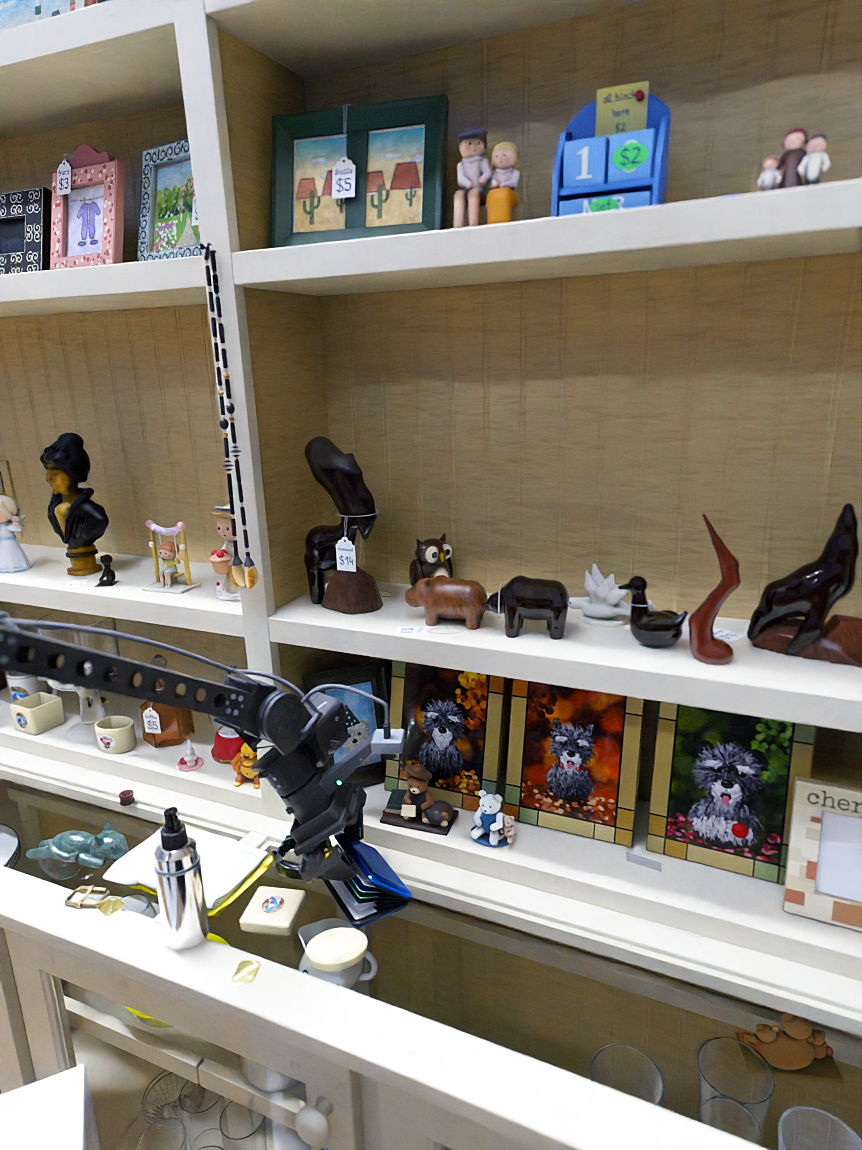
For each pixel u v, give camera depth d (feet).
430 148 2.789
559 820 3.249
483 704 3.362
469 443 3.343
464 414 3.316
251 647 3.342
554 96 2.825
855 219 2.013
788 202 2.063
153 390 4.017
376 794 3.579
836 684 2.447
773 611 2.677
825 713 2.389
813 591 2.582
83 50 2.895
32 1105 2.509
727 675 2.535
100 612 3.698
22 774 4.114
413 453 3.473
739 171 2.647
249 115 2.917
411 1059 2.345
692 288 2.805
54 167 3.884
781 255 2.571
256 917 2.864
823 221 2.042
